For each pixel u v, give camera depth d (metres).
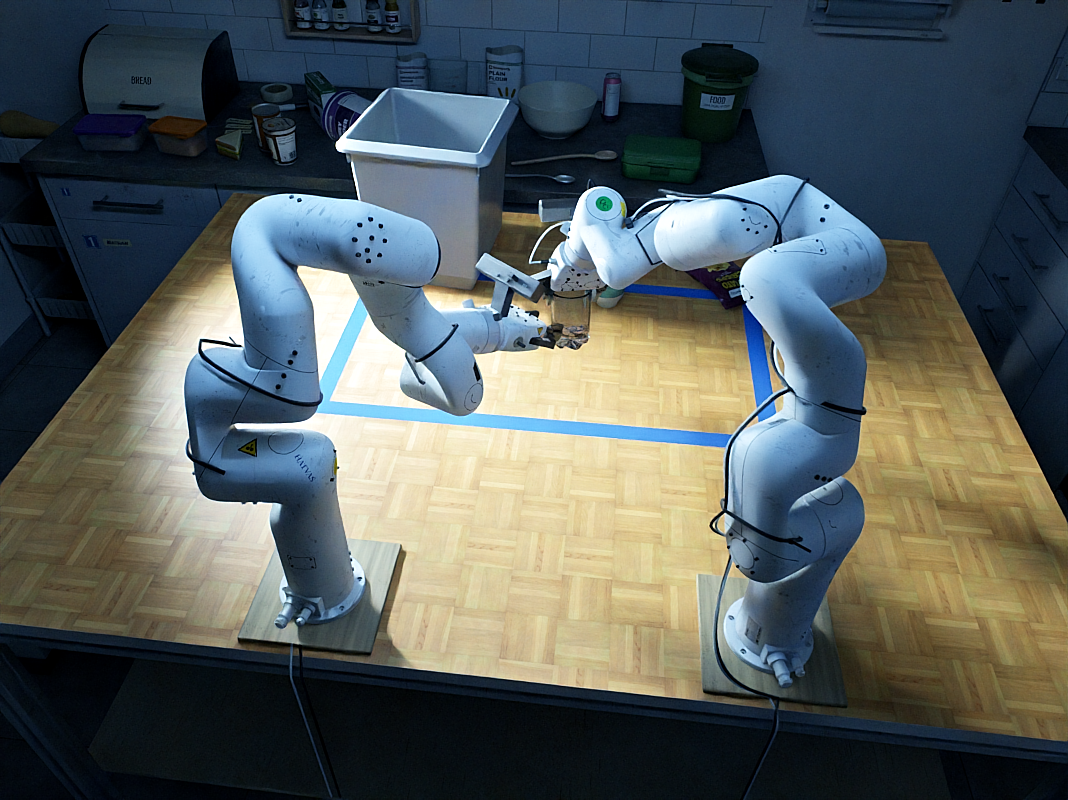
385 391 1.571
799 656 1.114
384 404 1.543
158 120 2.227
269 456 0.998
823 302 0.878
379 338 1.695
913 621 1.208
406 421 1.509
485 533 1.317
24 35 2.624
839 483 0.976
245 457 0.998
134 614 1.193
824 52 2.426
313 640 1.156
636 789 1.646
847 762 1.694
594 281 1.379
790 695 1.107
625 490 1.391
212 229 2.010
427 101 1.814
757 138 2.389
